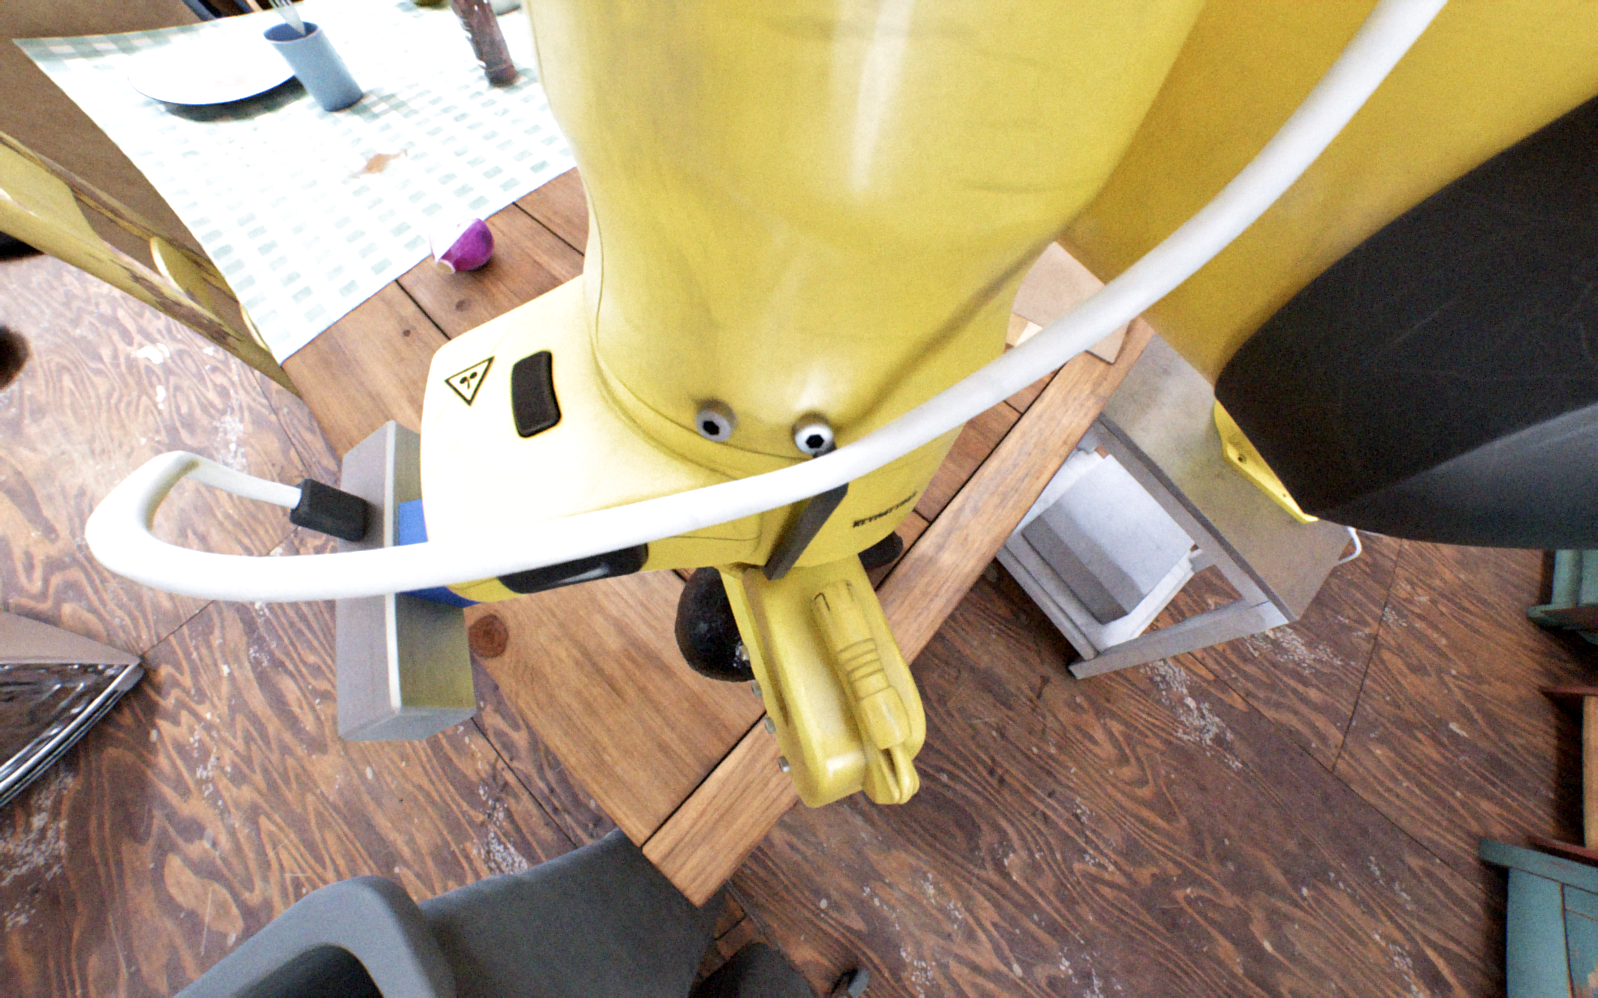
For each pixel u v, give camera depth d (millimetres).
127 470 1233
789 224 52
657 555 112
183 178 642
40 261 1550
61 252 416
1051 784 1046
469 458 99
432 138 686
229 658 1047
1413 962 896
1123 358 552
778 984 685
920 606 431
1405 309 55
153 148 668
